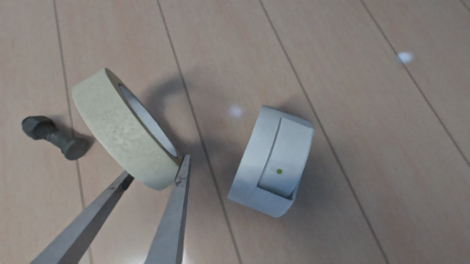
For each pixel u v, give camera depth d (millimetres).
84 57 265
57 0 290
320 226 213
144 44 272
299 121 163
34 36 273
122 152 131
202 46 272
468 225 214
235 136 238
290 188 146
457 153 235
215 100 250
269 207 153
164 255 86
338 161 231
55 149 232
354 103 251
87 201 217
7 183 222
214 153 233
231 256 204
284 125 149
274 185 147
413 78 261
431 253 207
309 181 225
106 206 122
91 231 108
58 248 93
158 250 88
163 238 94
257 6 291
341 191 222
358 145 237
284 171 143
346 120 245
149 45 271
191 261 203
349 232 211
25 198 218
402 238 210
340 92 255
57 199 218
